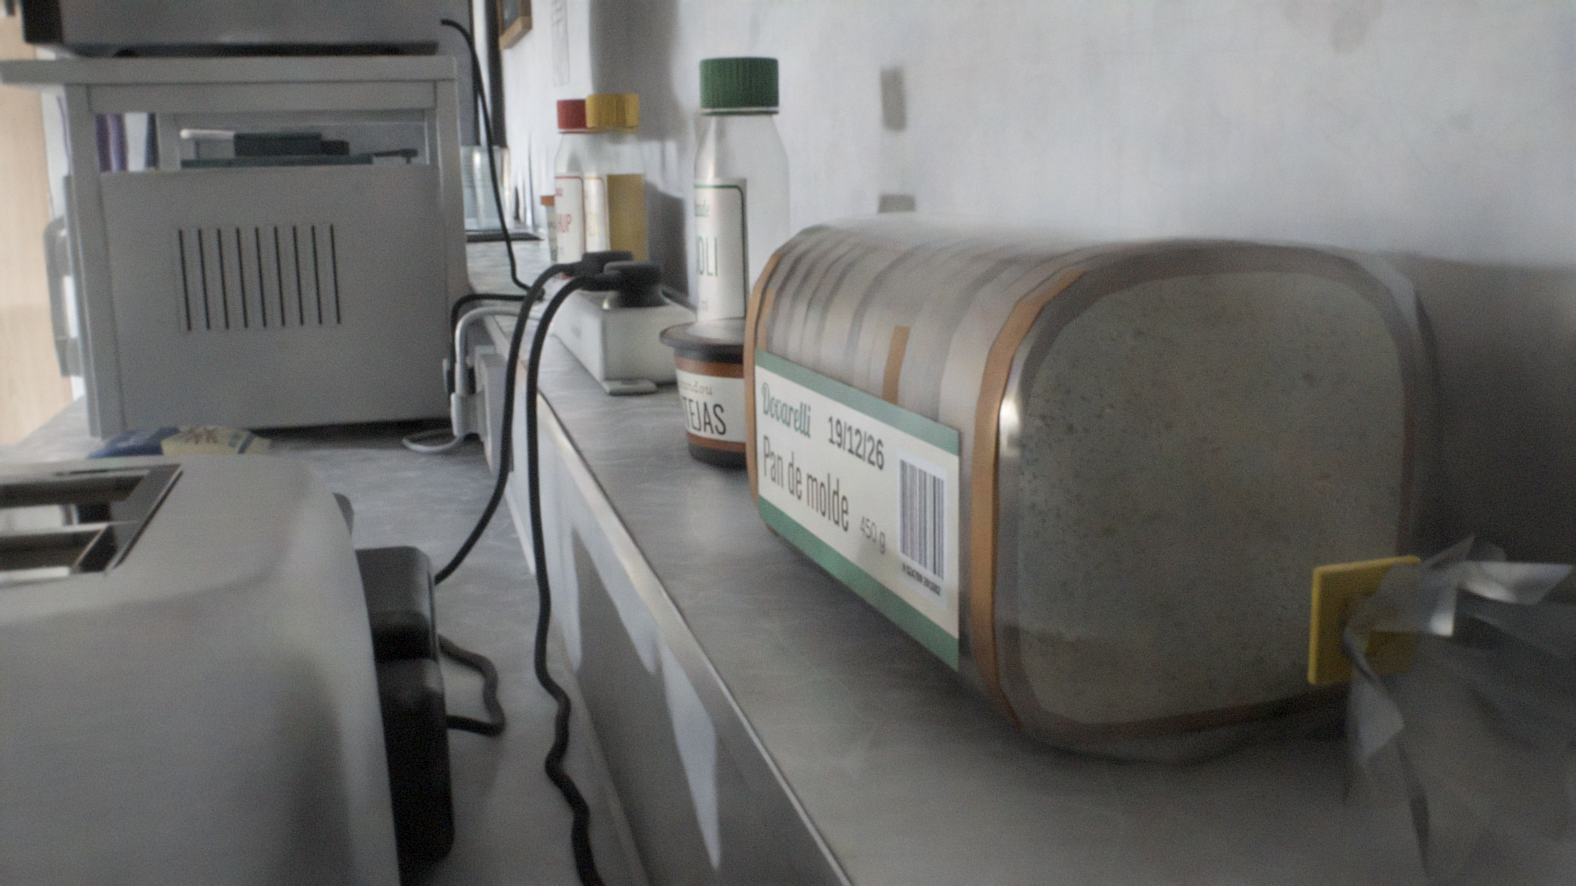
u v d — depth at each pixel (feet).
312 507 1.117
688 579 1.481
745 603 1.398
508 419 2.996
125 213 4.543
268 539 1.000
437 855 1.797
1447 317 1.184
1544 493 1.094
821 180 2.906
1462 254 1.162
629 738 1.891
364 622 1.188
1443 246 1.183
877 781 0.997
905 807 0.956
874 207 2.594
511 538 3.511
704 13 3.863
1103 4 1.716
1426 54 1.186
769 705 1.138
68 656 0.841
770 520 1.471
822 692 1.163
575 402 2.565
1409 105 1.211
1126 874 0.862
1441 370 1.195
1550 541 1.091
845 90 2.713
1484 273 1.140
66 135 16.013
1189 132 1.551
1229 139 1.477
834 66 2.769
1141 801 0.958
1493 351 1.136
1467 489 1.175
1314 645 0.881
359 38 4.581
